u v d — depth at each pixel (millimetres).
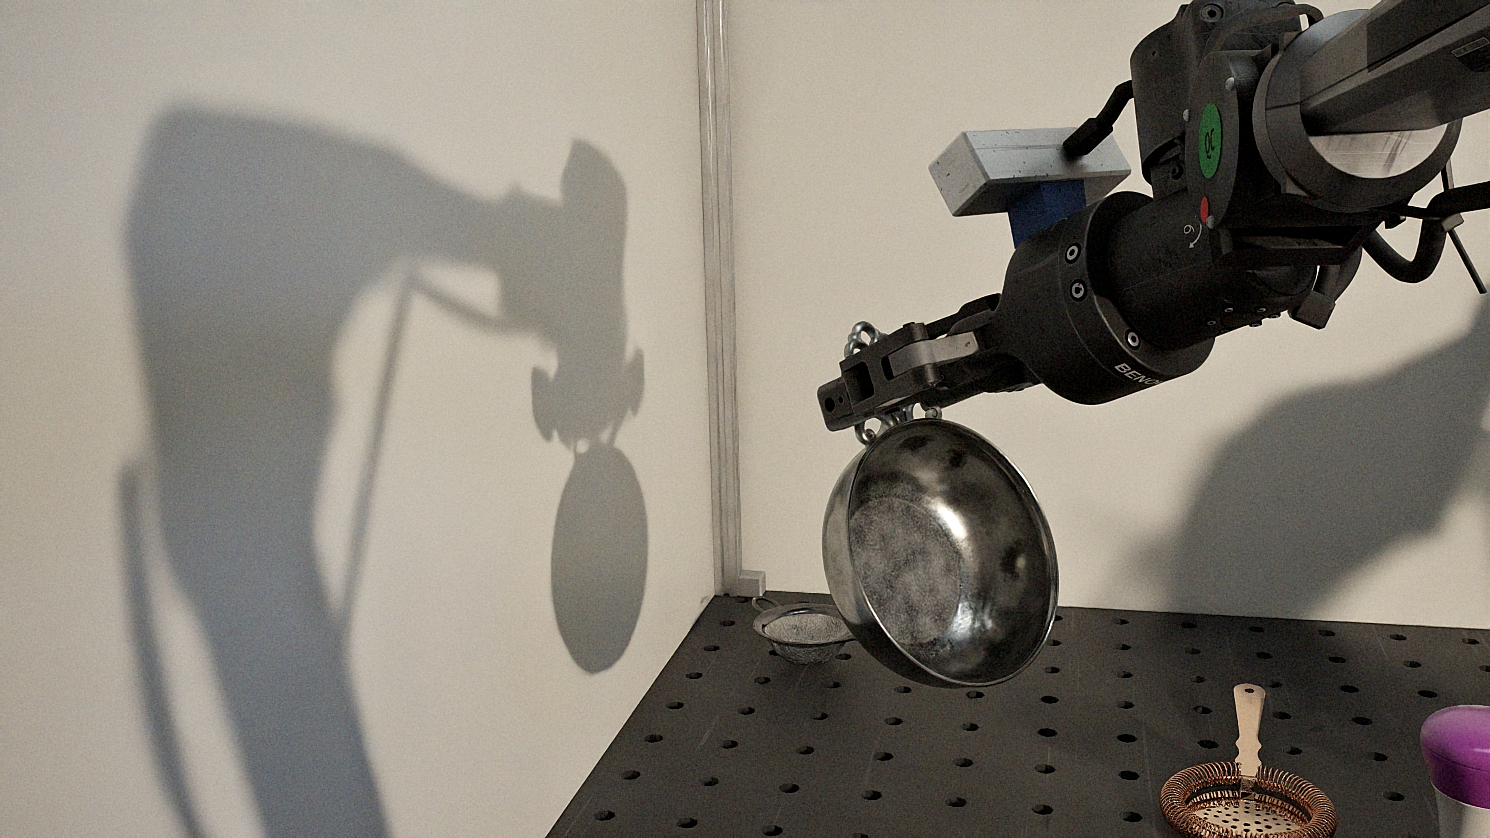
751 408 1197
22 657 419
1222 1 515
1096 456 1146
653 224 1018
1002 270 1128
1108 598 1170
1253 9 513
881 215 1138
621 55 938
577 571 884
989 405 1154
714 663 1084
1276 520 1127
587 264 885
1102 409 1136
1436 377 1078
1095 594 1172
